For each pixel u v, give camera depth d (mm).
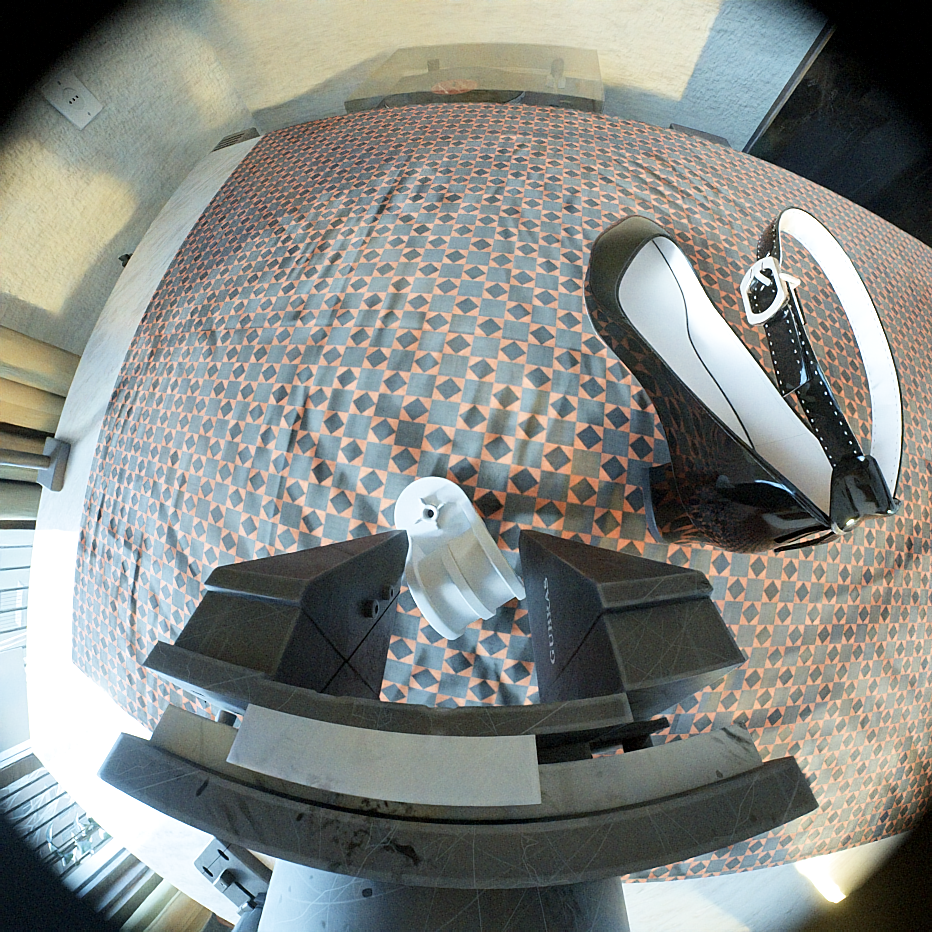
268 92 470
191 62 319
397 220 200
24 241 225
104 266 373
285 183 230
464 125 224
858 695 111
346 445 171
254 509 170
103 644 164
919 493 128
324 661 53
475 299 181
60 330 329
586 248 183
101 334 228
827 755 106
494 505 160
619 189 193
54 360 261
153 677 156
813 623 127
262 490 172
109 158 291
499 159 208
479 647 148
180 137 395
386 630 97
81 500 191
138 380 203
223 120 465
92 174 279
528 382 169
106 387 210
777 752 114
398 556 121
